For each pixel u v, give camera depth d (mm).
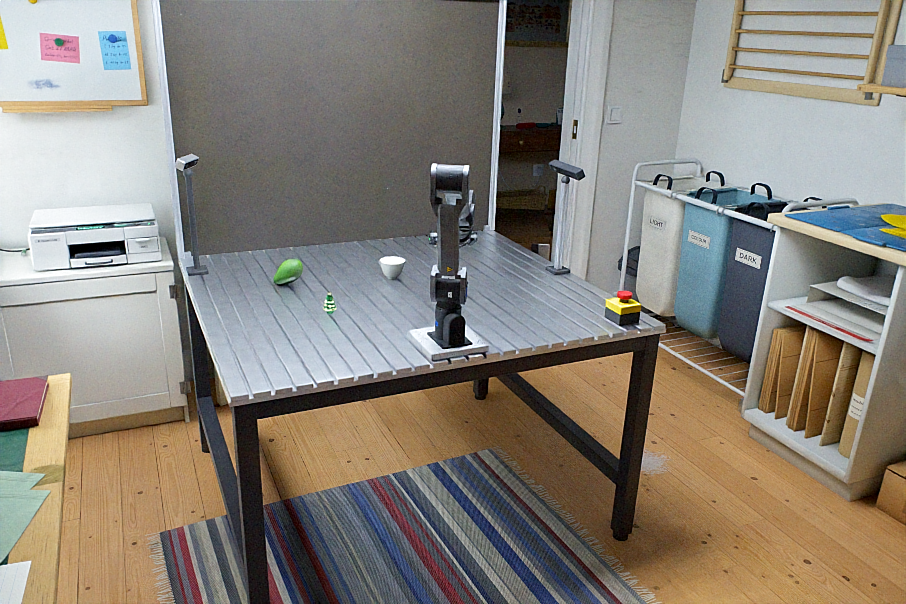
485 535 2266
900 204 2748
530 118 5252
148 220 2610
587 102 3492
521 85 5137
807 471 2637
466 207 1839
